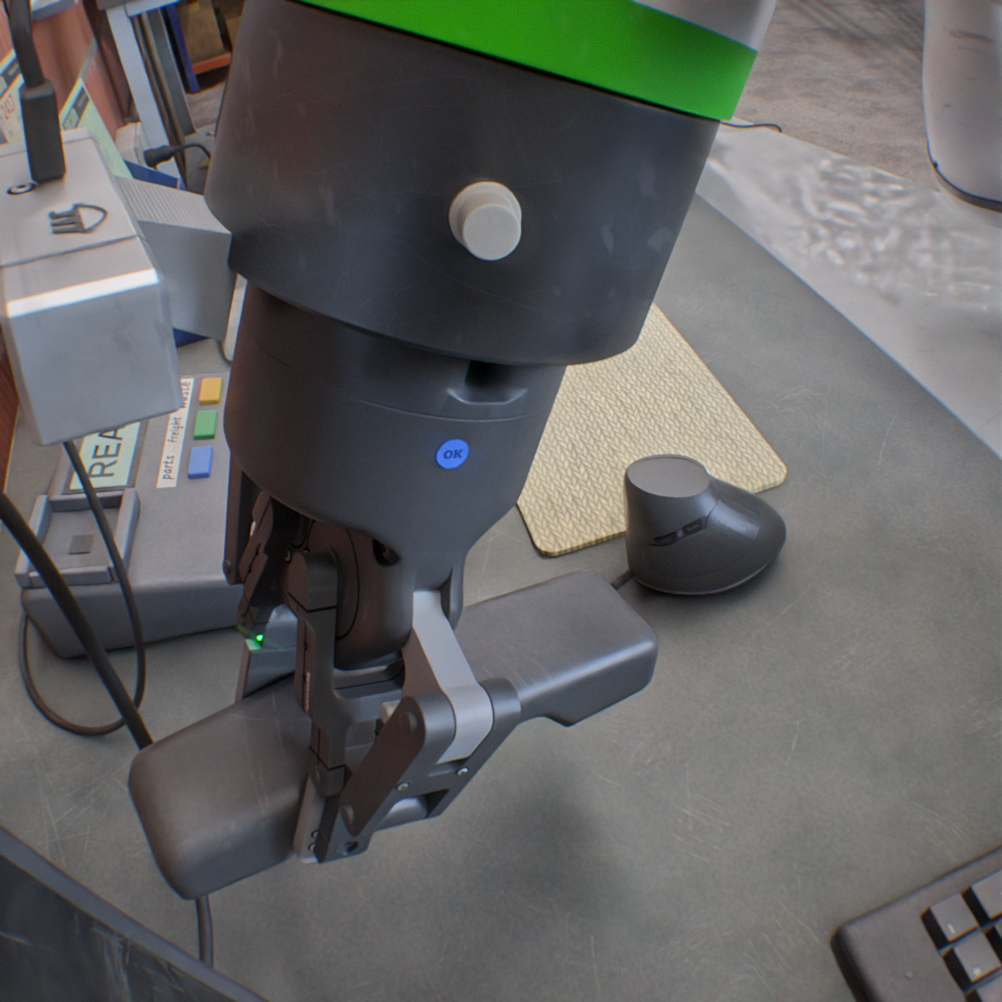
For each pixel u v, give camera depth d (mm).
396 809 219
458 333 157
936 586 436
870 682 402
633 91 141
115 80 1833
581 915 342
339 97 140
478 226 138
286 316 176
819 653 418
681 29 138
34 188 152
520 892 352
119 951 161
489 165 142
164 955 182
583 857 360
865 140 2533
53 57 1235
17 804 404
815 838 351
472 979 327
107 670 287
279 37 144
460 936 341
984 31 553
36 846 386
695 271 678
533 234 150
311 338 174
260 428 188
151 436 529
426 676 198
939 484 486
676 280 672
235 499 276
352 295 153
